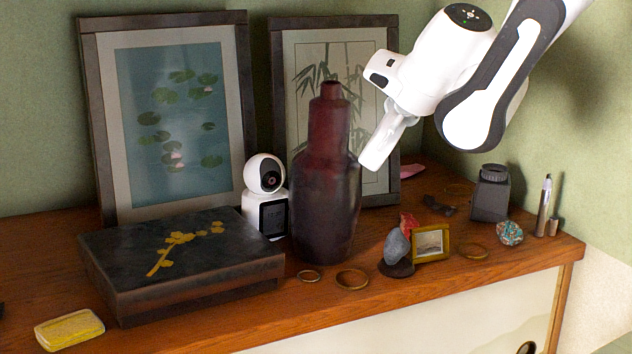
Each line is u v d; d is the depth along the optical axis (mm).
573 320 1464
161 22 1292
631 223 1306
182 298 1094
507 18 925
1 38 1288
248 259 1142
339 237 1247
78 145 1420
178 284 1081
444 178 1683
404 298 1218
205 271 1103
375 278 1242
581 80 1360
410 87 1111
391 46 1460
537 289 1420
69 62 1358
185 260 1131
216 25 1346
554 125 1434
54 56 1341
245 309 1135
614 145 1315
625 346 1064
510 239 1362
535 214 1514
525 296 1410
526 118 1498
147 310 1069
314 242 1247
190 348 1047
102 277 1089
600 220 1367
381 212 1493
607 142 1328
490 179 1454
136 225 1236
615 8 1272
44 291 1158
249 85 1394
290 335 1128
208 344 1059
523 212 1524
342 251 1267
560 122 1419
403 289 1213
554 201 1462
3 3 1270
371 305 1188
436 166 1753
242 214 1341
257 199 1311
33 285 1174
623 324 1355
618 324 1365
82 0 1330
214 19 1340
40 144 1385
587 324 1433
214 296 1132
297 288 1200
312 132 1208
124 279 1070
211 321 1100
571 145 1403
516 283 1383
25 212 1417
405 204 1536
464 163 1694
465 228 1440
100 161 1274
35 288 1165
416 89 1107
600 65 1317
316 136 1204
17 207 1406
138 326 1080
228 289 1132
